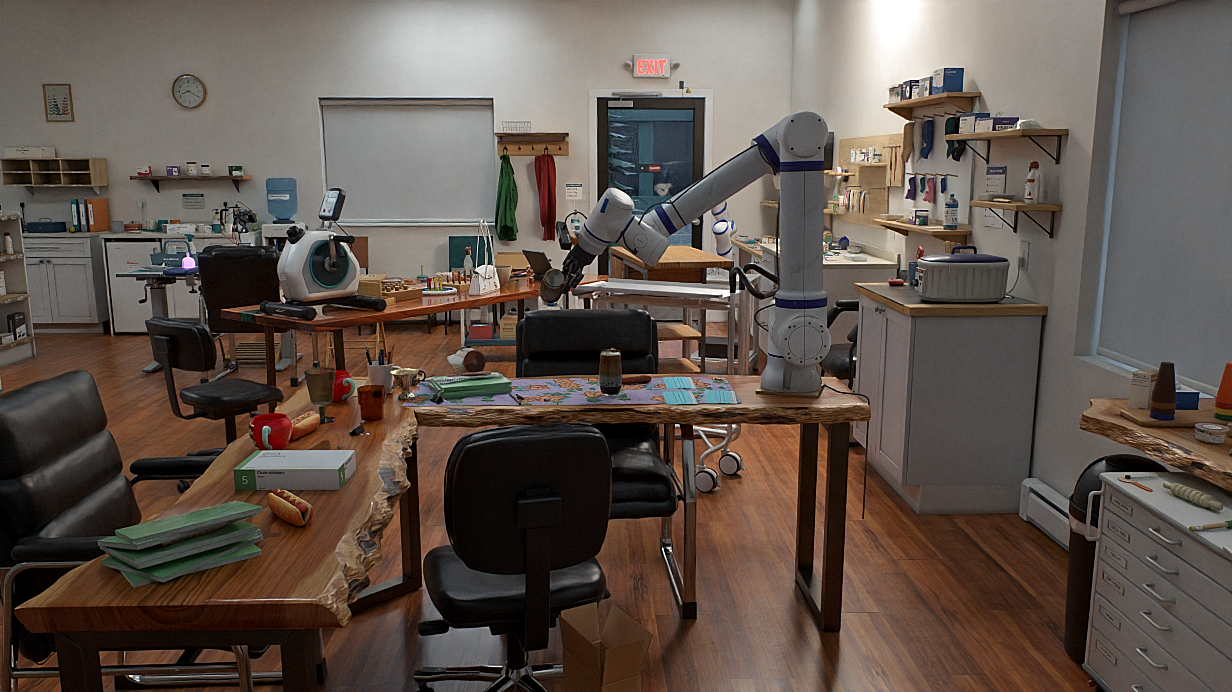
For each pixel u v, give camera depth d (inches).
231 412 181.31
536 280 248.53
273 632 67.67
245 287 256.48
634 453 132.67
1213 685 87.26
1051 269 159.21
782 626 126.79
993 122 166.91
